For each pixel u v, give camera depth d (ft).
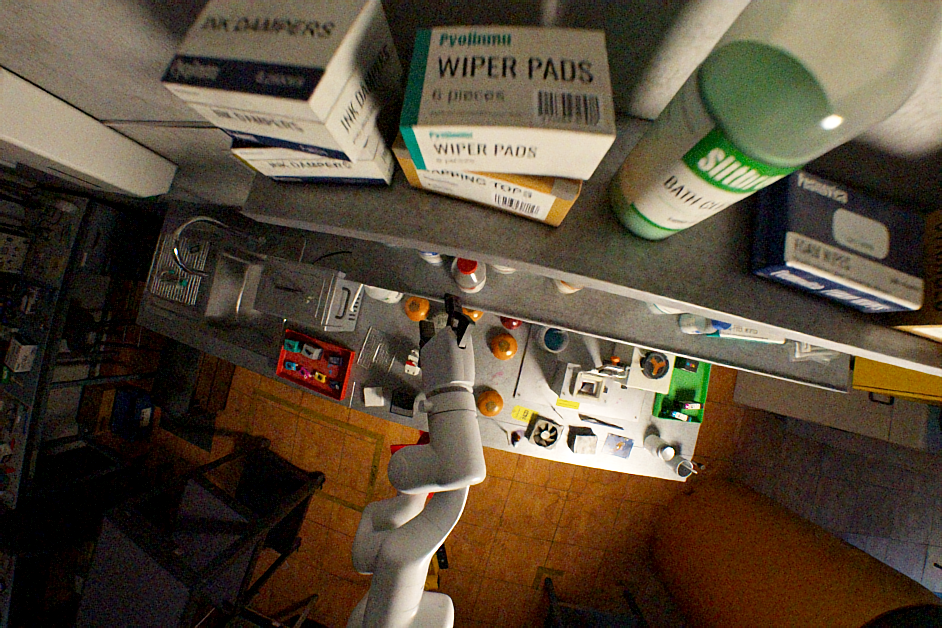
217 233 3.687
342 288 2.797
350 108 0.581
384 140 0.797
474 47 0.519
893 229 0.623
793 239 0.652
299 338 3.391
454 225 0.889
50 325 4.215
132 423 6.332
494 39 0.518
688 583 3.985
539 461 5.714
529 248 0.863
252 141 0.723
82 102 1.385
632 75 0.735
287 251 3.532
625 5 0.557
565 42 0.504
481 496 5.732
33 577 4.248
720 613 3.273
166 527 5.871
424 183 0.848
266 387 6.384
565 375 2.653
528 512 5.607
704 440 5.414
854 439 3.716
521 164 0.610
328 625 5.639
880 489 4.816
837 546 2.960
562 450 3.017
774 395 4.434
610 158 0.871
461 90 0.509
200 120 1.448
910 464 2.970
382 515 2.221
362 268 1.936
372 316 3.350
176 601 2.623
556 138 0.504
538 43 0.509
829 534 3.241
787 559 3.058
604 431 2.997
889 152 0.638
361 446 6.055
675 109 0.483
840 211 0.645
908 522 4.648
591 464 2.969
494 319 3.232
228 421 6.389
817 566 2.792
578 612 4.615
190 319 3.588
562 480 5.624
